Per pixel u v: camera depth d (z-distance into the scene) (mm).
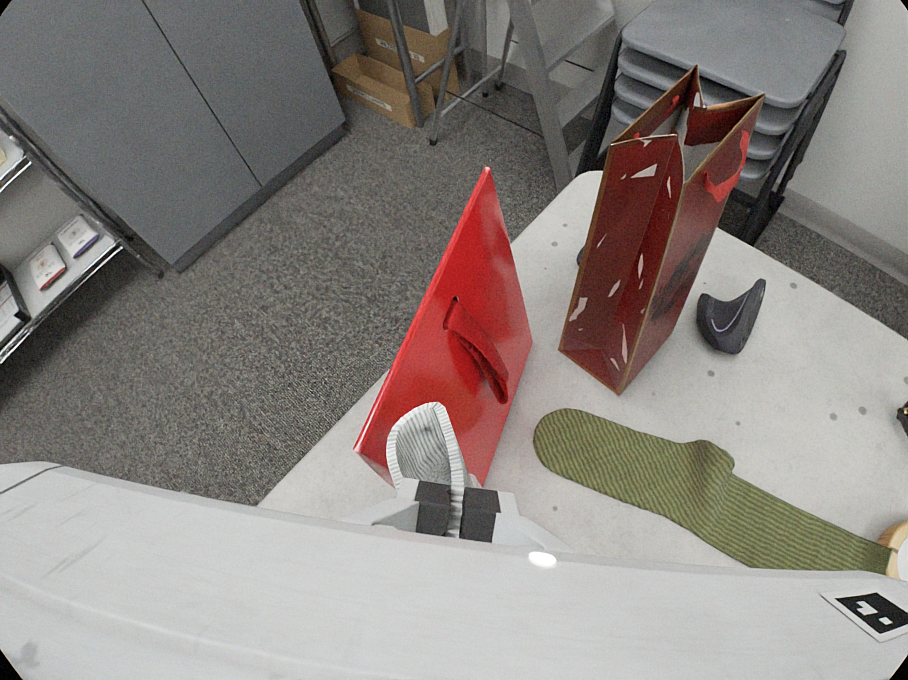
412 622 64
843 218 1399
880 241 1350
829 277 1418
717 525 510
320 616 62
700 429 566
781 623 70
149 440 1489
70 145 1218
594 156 1269
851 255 1442
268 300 1678
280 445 1421
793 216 1529
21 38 958
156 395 1564
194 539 74
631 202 374
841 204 1374
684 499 527
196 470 1420
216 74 1431
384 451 324
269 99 1625
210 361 1595
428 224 1736
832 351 583
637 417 584
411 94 1830
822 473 520
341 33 2182
